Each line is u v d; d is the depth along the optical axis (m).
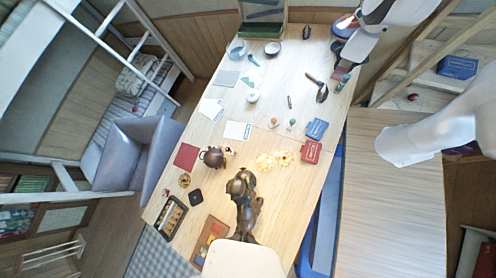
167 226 0.662
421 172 0.449
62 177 1.296
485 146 0.209
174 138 1.024
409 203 0.439
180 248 0.612
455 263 0.744
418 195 0.436
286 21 0.705
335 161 0.937
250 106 0.695
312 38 0.689
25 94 1.151
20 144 1.223
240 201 0.433
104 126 1.691
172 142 1.006
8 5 0.637
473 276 0.675
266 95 0.683
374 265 0.426
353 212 0.488
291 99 0.636
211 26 1.021
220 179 0.641
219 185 0.635
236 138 0.668
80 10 1.260
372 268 0.426
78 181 1.626
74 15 1.238
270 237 0.515
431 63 0.432
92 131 1.779
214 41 1.160
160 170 0.908
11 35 0.638
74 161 1.675
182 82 2.034
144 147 1.259
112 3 1.170
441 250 0.377
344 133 0.586
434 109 0.676
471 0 0.388
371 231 0.455
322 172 0.518
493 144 0.198
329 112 0.567
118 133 1.100
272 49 0.741
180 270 1.301
